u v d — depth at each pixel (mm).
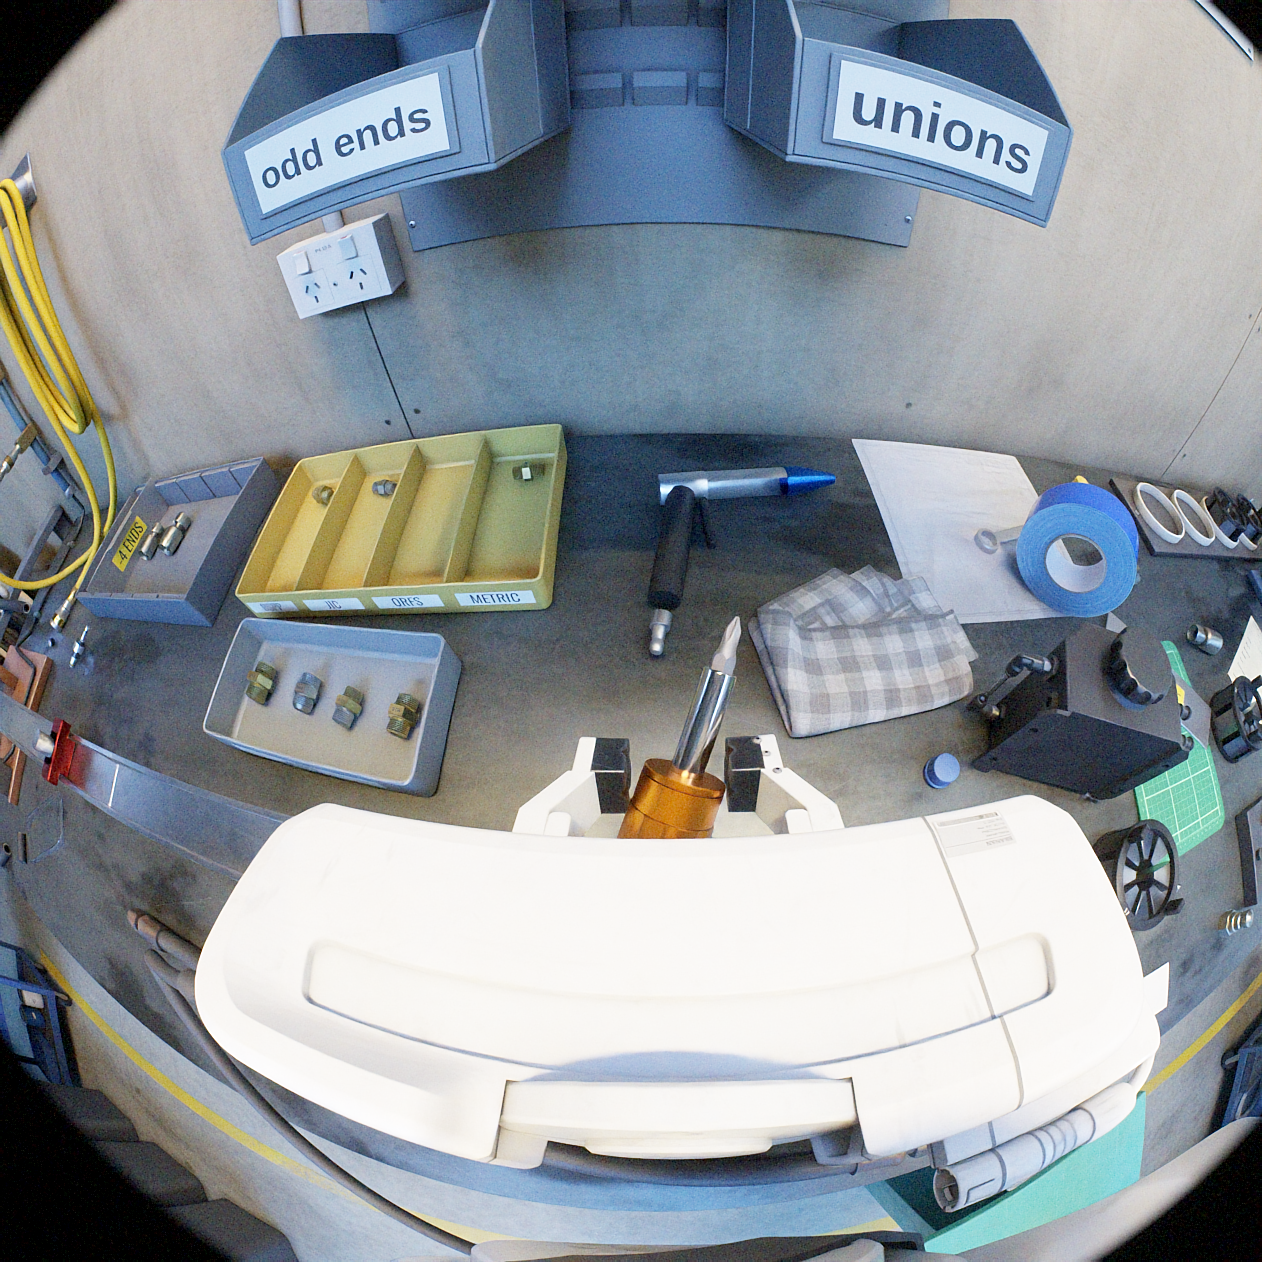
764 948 73
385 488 494
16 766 237
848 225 355
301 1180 363
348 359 454
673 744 359
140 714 342
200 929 233
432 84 111
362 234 314
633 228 371
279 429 518
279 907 69
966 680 365
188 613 386
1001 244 342
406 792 320
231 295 348
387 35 167
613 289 423
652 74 242
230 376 434
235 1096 494
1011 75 116
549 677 390
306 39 104
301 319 399
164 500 514
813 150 146
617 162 314
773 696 380
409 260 372
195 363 403
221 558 425
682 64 239
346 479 480
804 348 476
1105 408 484
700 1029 60
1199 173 167
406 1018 57
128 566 444
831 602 411
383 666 388
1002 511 494
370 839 92
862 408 537
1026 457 556
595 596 432
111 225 200
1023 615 415
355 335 431
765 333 463
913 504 495
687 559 454
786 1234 429
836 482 512
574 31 209
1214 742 310
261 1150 387
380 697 371
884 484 512
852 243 373
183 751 327
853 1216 441
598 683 387
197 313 350
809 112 132
